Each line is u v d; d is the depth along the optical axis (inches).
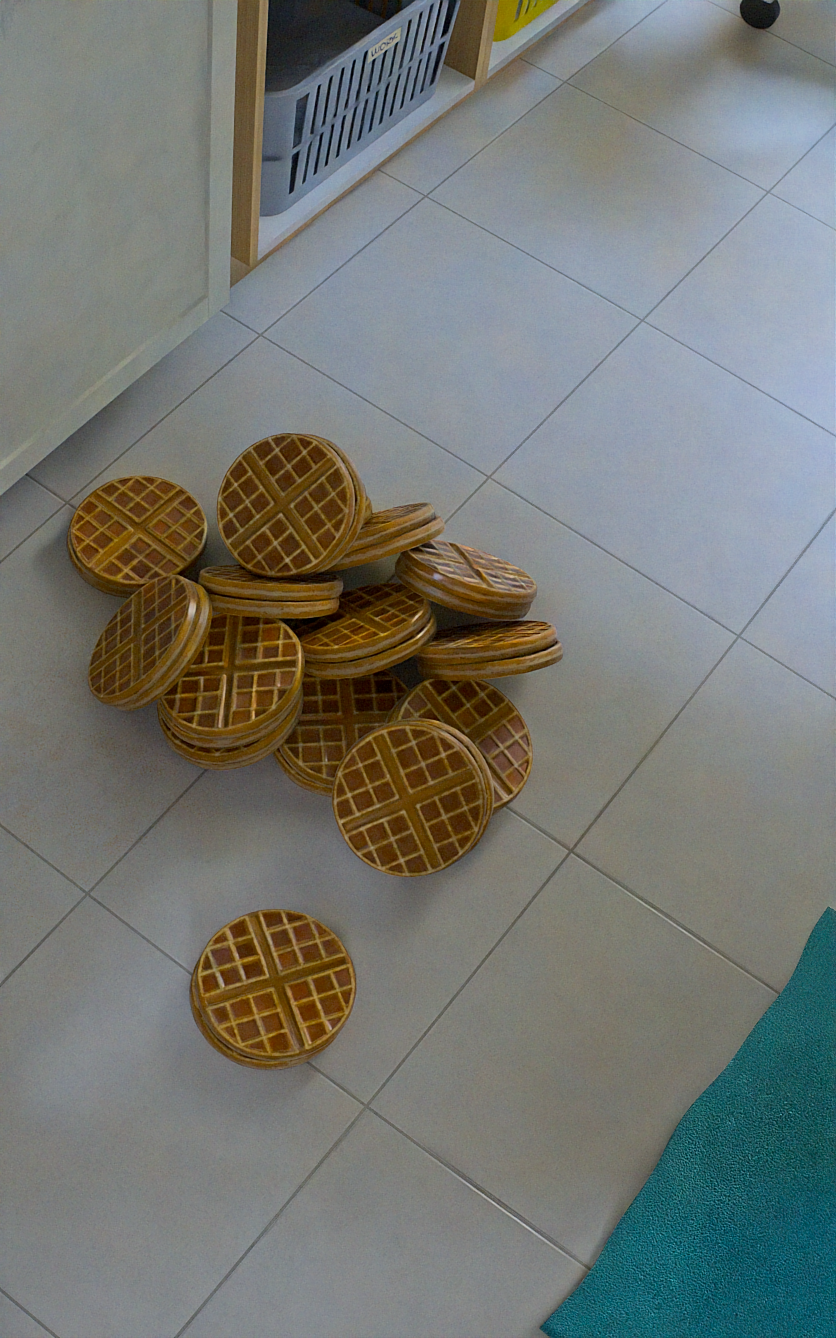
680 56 116.07
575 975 77.86
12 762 80.98
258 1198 70.83
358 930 78.07
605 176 108.01
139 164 79.73
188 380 95.07
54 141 73.17
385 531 83.05
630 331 100.49
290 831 80.48
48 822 79.46
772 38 118.55
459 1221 71.11
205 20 77.27
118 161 78.14
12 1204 69.54
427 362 97.50
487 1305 69.23
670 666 87.67
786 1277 70.69
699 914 80.14
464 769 77.66
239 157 90.08
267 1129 72.53
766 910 80.57
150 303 87.86
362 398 95.53
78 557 86.06
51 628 85.30
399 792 78.30
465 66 105.81
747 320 102.06
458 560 85.79
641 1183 72.74
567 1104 74.44
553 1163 72.90
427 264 101.90
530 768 82.01
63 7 68.27
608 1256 70.40
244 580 82.03
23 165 72.31
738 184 108.99
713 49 116.98
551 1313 69.28
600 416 96.54
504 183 106.64
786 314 102.72
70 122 73.33
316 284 100.10
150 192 81.91
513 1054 75.49
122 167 78.69
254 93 85.98
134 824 79.86
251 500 83.25
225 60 80.03
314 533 82.12
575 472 94.09
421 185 105.77
